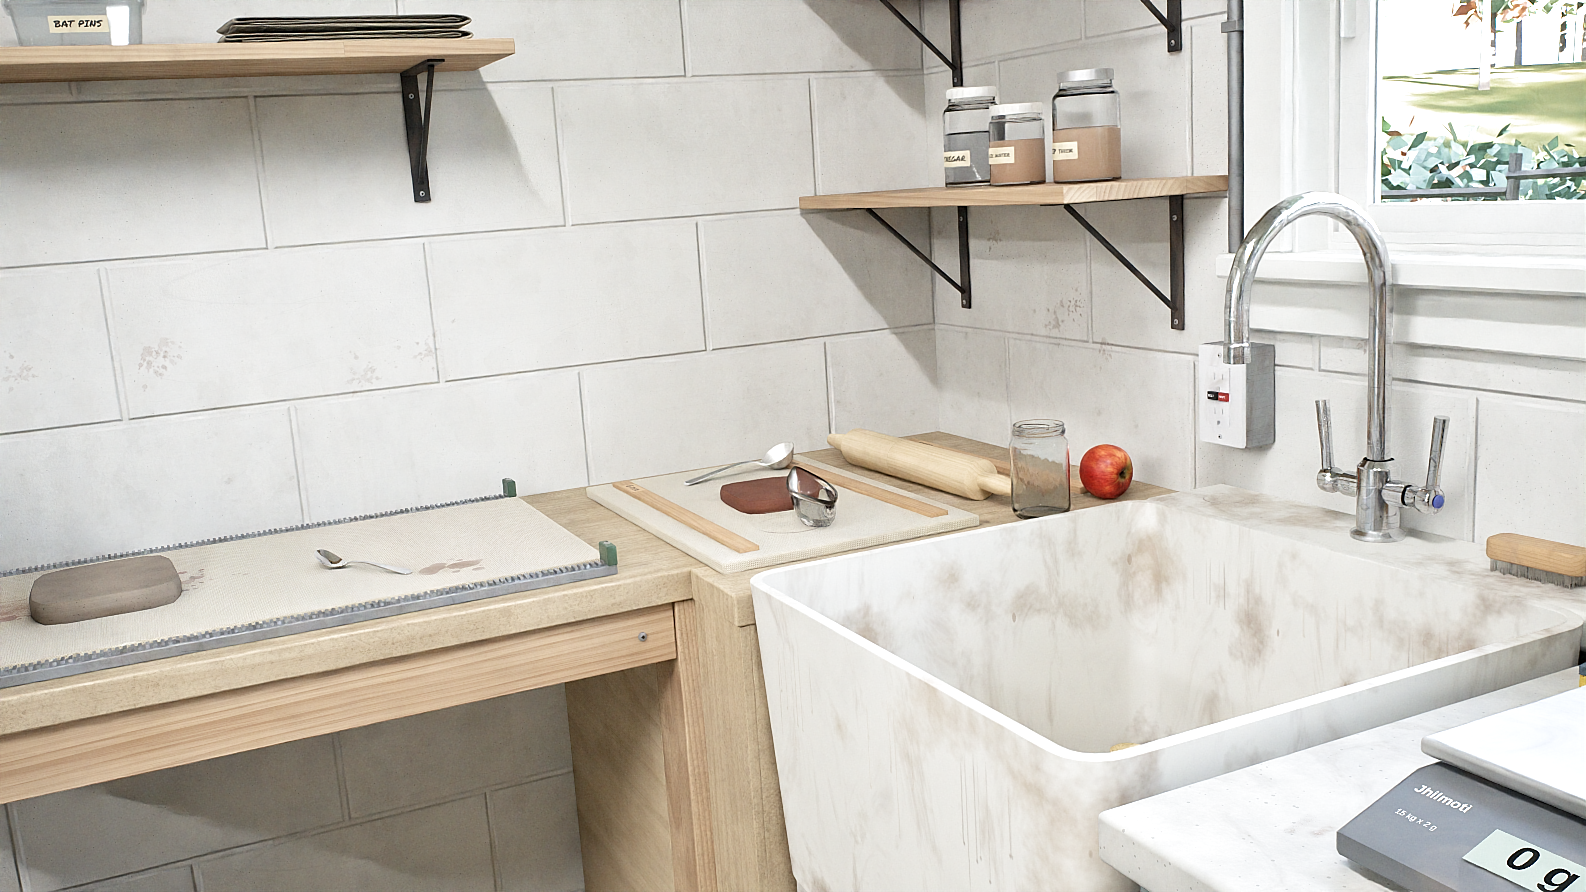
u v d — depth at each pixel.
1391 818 0.832
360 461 1.923
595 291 2.034
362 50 1.639
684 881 1.701
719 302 2.121
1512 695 1.079
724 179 2.096
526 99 1.951
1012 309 2.087
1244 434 1.615
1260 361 1.609
